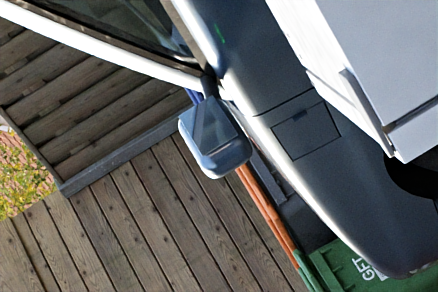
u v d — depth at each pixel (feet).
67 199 22.854
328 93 5.815
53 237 22.591
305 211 18.251
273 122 9.413
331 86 5.691
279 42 8.719
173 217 21.996
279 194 18.108
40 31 8.594
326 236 19.057
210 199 21.920
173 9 8.341
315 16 4.717
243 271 21.115
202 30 8.377
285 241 18.553
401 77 4.647
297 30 5.526
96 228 22.393
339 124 9.716
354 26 4.566
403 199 10.904
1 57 19.722
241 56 8.698
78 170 22.505
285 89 9.149
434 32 4.612
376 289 17.660
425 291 17.688
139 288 21.592
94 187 22.785
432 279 17.586
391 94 4.661
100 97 21.341
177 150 22.579
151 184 22.435
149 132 22.476
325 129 9.710
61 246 22.454
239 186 21.855
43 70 20.312
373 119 4.691
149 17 20.510
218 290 21.104
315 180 10.217
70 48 20.203
